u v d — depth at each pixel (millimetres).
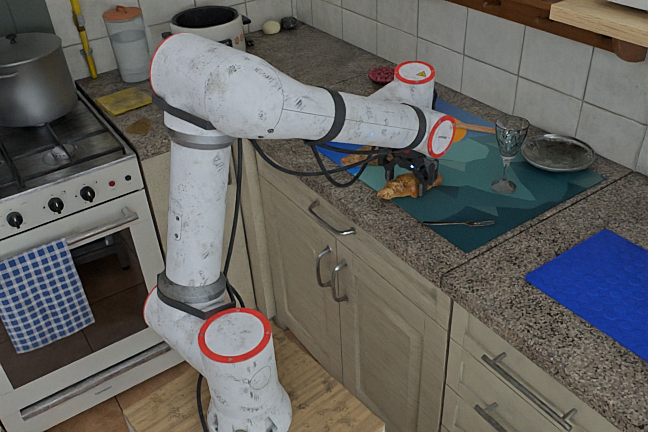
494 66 1724
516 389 1204
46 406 1906
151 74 918
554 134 1559
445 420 1490
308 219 1730
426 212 1375
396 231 1332
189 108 880
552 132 1637
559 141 1556
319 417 1095
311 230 1740
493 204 1385
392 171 1429
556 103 1592
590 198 1388
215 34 1998
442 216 1360
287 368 1189
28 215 1621
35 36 1823
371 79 1986
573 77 1520
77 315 1762
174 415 1117
